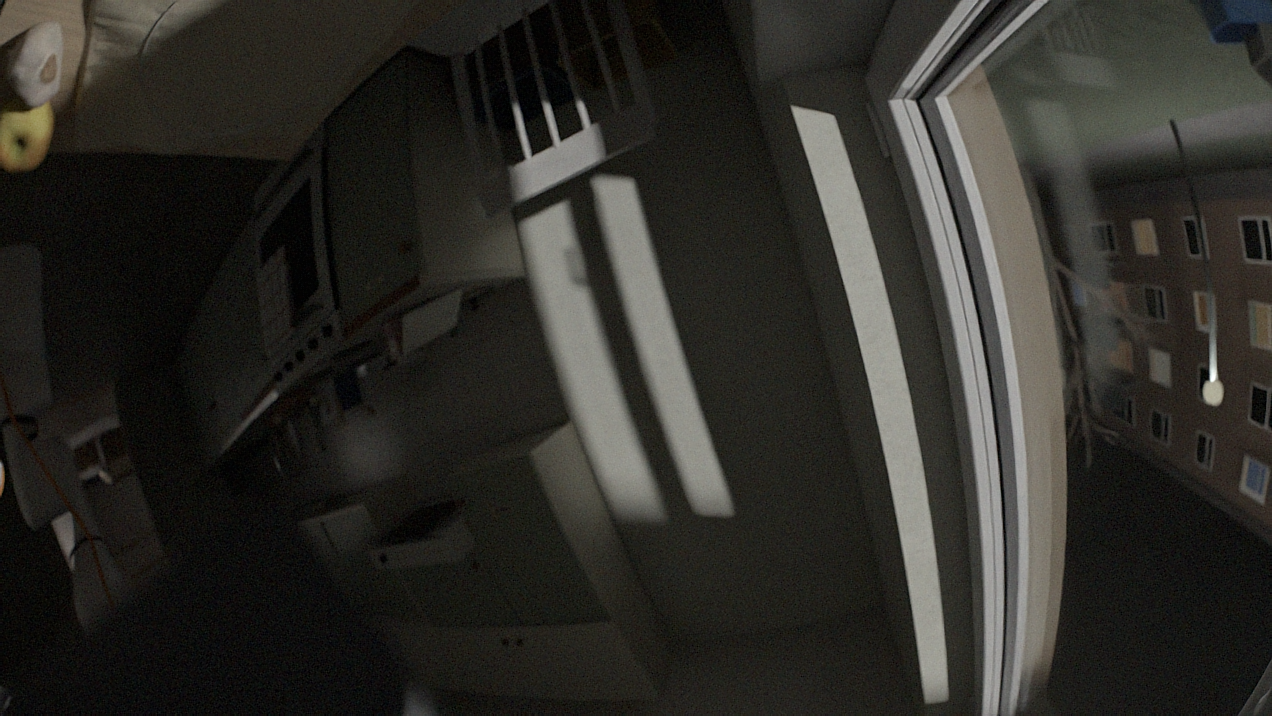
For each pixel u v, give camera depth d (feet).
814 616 6.004
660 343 5.033
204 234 2.068
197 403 3.247
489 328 4.937
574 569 4.511
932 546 2.360
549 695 5.169
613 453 5.376
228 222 2.403
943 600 2.464
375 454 5.417
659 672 5.347
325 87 0.745
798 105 1.785
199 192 1.490
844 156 1.853
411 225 2.830
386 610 5.032
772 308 4.936
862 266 1.988
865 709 4.312
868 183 1.886
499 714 4.880
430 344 4.973
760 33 1.267
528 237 4.679
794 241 4.745
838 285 2.244
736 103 4.311
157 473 2.556
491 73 2.841
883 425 2.180
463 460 5.407
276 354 2.972
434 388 5.134
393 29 0.743
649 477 5.453
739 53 3.848
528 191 2.402
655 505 5.552
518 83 3.965
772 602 5.935
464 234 3.580
